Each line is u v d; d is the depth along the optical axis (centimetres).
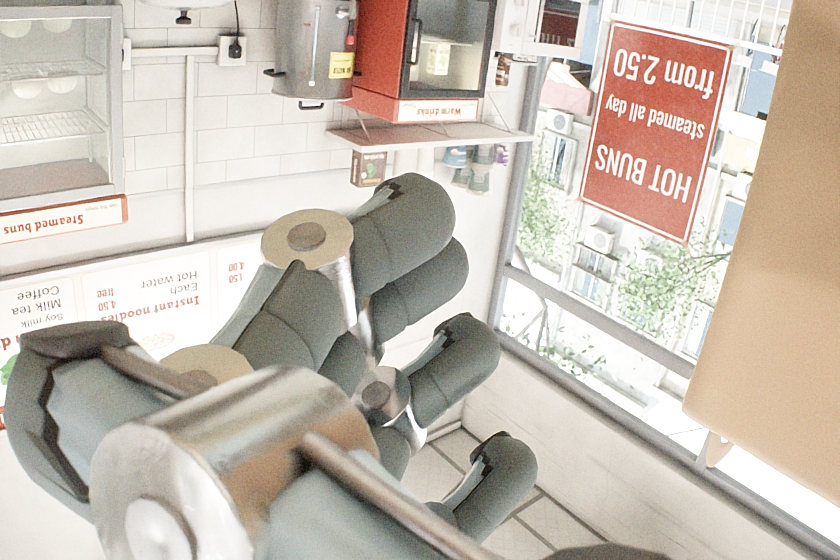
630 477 253.1
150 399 5.2
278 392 5.1
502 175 282.6
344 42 171.6
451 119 198.1
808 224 18.6
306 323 8.9
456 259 12.9
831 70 17.0
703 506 226.2
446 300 13.1
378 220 10.4
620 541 262.0
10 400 5.2
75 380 5.1
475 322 13.8
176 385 5.1
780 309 19.9
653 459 242.6
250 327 8.4
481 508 12.5
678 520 236.4
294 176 210.0
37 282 162.1
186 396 5.0
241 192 199.6
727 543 219.1
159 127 172.2
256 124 193.2
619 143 241.4
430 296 12.7
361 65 191.2
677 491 235.2
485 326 13.8
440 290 12.8
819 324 18.8
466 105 200.1
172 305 195.5
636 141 235.2
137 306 187.1
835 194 17.7
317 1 162.7
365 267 10.2
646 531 250.0
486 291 307.3
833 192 17.8
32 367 5.2
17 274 158.1
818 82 17.4
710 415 22.6
